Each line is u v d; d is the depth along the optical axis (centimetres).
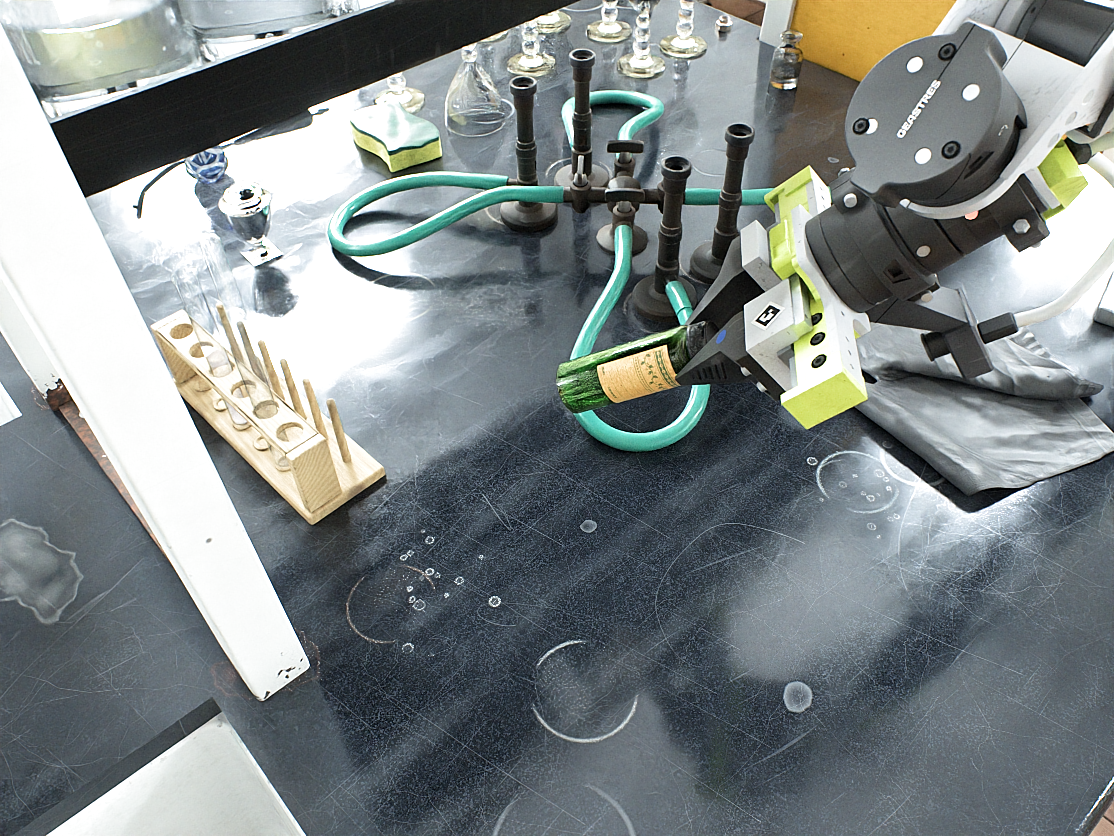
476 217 94.2
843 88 111.4
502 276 87.4
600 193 86.6
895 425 71.3
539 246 90.6
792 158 100.8
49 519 68.4
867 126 37.7
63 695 58.7
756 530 66.6
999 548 65.1
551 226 92.9
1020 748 55.2
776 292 46.0
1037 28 39.6
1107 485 68.8
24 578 64.8
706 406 75.2
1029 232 40.5
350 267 88.8
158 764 58.2
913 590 62.9
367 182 99.0
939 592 62.7
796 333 43.7
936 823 52.3
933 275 46.2
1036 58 37.4
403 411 75.4
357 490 69.1
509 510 68.2
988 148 35.2
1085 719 56.4
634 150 88.0
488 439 73.1
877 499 68.3
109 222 94.7
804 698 57.6
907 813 52.7
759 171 99.1
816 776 54.3
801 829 52.2
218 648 60.8
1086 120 37.5
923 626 61.0
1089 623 60.9
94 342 38.6
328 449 64.7
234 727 57.0
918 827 52.2
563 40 121.7
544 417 74.7
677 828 52.4
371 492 69.6
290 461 62.8
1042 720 56.4
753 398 75.7
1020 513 67.2
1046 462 70.2
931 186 36.3
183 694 58.6
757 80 113.2
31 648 61.0
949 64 35.8
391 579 64.2
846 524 66.8
